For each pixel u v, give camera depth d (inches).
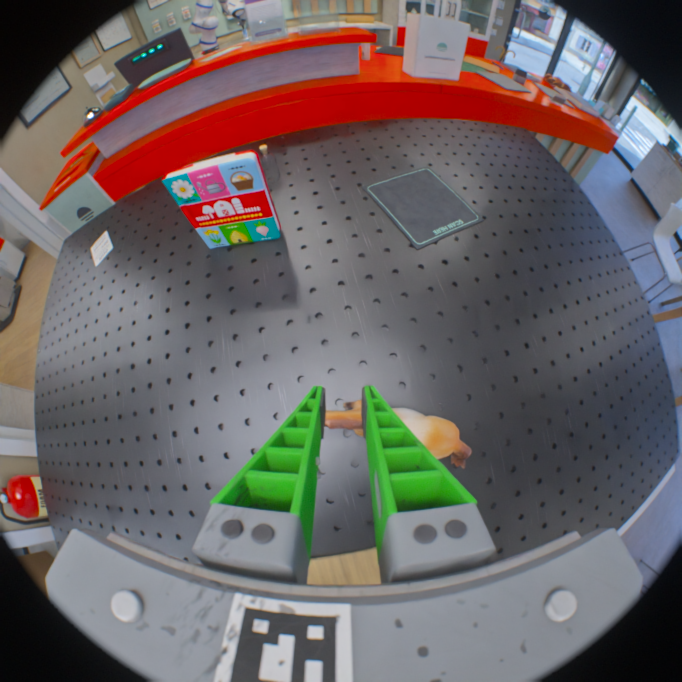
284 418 15.88
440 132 24.66
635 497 11.41
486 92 23.86
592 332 16.60
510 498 13.48
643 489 11.43
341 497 14.29
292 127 27.90
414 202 20.60
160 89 15.34
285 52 19.34
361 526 13.65
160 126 23.24
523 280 18.20
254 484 2.19
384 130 24.67
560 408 15.04
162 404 16.29
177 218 21.73
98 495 13.79
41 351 18.23
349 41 16.20
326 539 13.43
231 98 23.58
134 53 14.22
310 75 23.41
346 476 14.69
